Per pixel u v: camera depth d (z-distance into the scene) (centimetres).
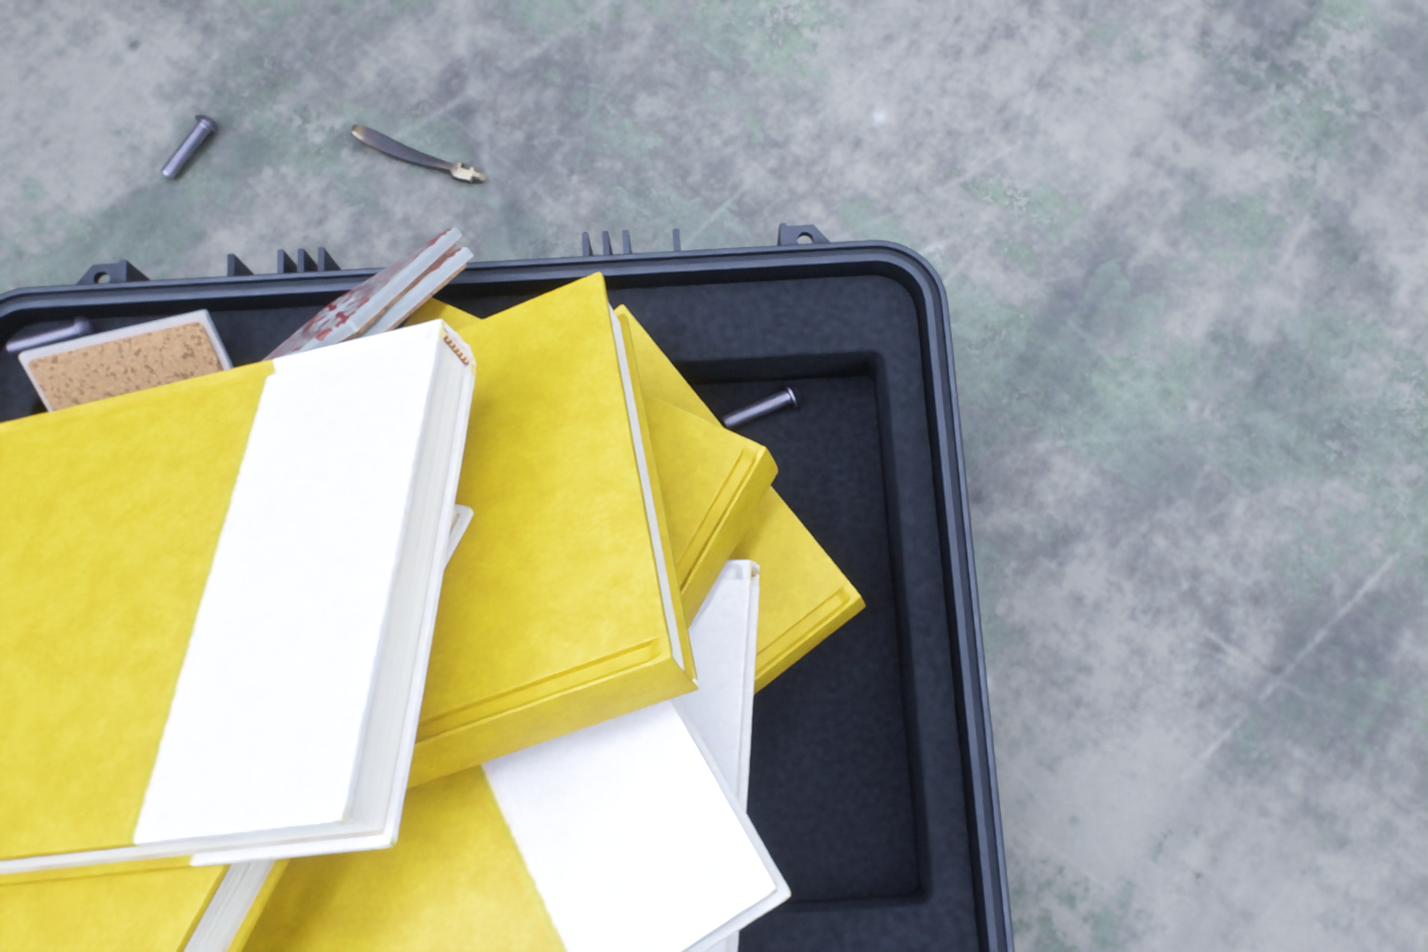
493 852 42.7
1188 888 63.5
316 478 41.0
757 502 50.9
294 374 44.3
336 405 42.6
